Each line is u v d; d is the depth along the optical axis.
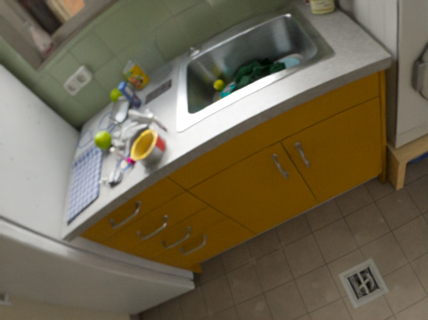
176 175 0.696
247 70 0.907
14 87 0.423
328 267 1.314
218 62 0.900
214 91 0.981
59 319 0.668
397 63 0.756
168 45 0.821
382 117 0.966
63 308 0.723
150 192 0.687
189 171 0.714
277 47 0.977
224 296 1.284
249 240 1.428
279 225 1.452
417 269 1.258
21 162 0.442
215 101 0.965
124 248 0.818
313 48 0.771
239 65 0.958
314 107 0.766
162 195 0.726
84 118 0.794
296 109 0.738
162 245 0.943
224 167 0.782
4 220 0.338
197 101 0.798
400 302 1.192
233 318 1.223
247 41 0.893
